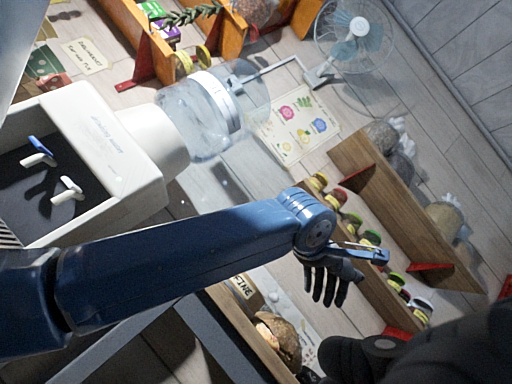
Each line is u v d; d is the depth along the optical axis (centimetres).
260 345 43.4
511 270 150.5
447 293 128.0
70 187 48.6
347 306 106.4
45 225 54.5
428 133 155.7
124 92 96.0
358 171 111.8
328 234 34.0
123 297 21.6
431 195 142.3
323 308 102.3
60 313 19.3
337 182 121.1
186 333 83.1
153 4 90.1
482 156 170.1
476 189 158.5
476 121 175.2
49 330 18.8
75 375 35.6
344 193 100.9
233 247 25.8
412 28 172.7
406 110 153.7
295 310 96.0
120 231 71.8
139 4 88.1
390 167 100.7
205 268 25.2
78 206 57.5
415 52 173.4
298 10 126.8
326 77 132.3
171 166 66.5
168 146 63.5
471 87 168.0
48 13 93.5
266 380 44.4
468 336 5.0
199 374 81.5
